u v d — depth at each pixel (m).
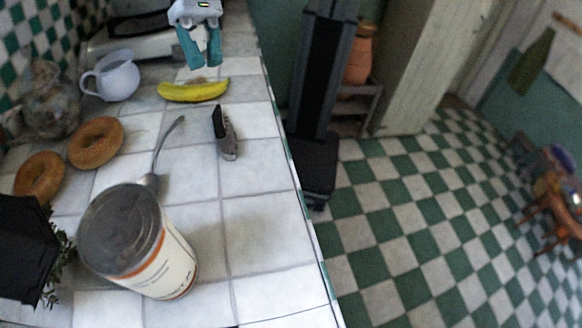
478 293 1.068
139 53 0.410
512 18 1.752
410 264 1.150
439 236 1.296
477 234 1.350
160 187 0.267
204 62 0.287
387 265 1.130
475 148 2.027
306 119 1.168
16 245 0.085
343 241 1.183
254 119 0.381
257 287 0.219
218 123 0.340
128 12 0.362
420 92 1.495
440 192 1.539
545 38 1.505
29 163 0.193
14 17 0.171
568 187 1.183
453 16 1.051
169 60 0.472
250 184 0.299
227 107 0.390
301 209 0.290
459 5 0.996
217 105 0.368
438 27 1.098
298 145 1.223
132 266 0.112
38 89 0.194
